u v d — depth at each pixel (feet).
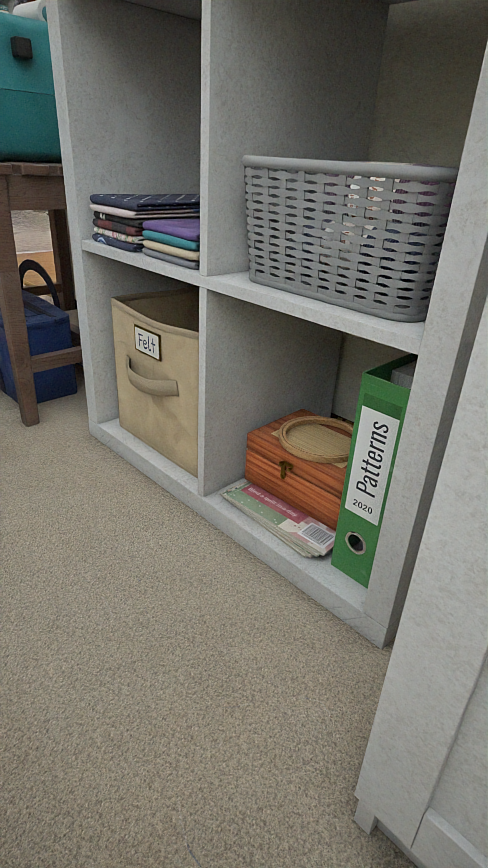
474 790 1.186
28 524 2.820
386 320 1.859
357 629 2.291
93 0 2.629
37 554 2.620
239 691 2.014
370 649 2.219
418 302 1.813
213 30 1.934
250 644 2.209
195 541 2.769
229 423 2.831
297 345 2.995
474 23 2.350
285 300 2.043
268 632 2.269
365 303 1.901
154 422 3.218
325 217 1.892
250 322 2.651
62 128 2.818
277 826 1.619
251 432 2.857
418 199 1.634
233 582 2.521
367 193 1.744
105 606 2.348
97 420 3.590
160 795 1.678
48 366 3.718
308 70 2.312
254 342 2.728
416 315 1.839
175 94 3.111
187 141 3.281
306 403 3.281
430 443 1.757
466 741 1.160
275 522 2.643
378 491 2.144
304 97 2.353
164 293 3.492
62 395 4.241
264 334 2.760
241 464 3.044
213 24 1.925
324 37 2.307
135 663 2.098
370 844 1.590
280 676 2.081
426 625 1.110
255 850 1.561
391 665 1.223
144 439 3.396
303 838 1.594
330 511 2.584
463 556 0.994
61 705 1.927
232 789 1.705
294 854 1.557
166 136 3.170
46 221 13.370
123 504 3.021
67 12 2.569
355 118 2.634
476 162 1.403
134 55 2.865
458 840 1.249
